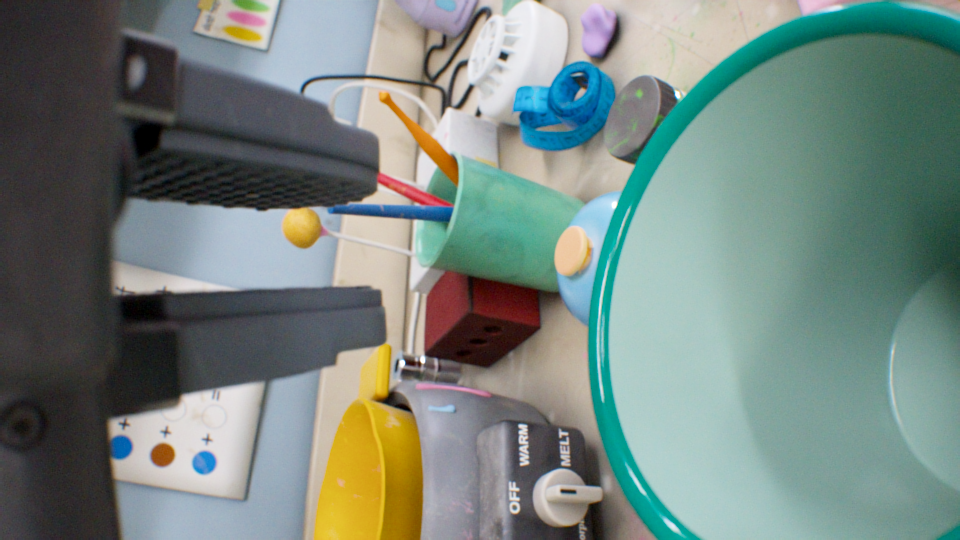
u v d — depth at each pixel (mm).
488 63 416
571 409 307
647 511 90
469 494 250
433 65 803
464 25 682
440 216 284
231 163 78
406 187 334
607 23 336
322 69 793
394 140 761
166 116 66
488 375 412
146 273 543
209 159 75
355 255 648
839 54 81
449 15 668
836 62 83
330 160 93
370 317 98
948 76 69
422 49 883
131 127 66
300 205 120
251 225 628
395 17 894
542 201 310
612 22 337
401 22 894
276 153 83
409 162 754
